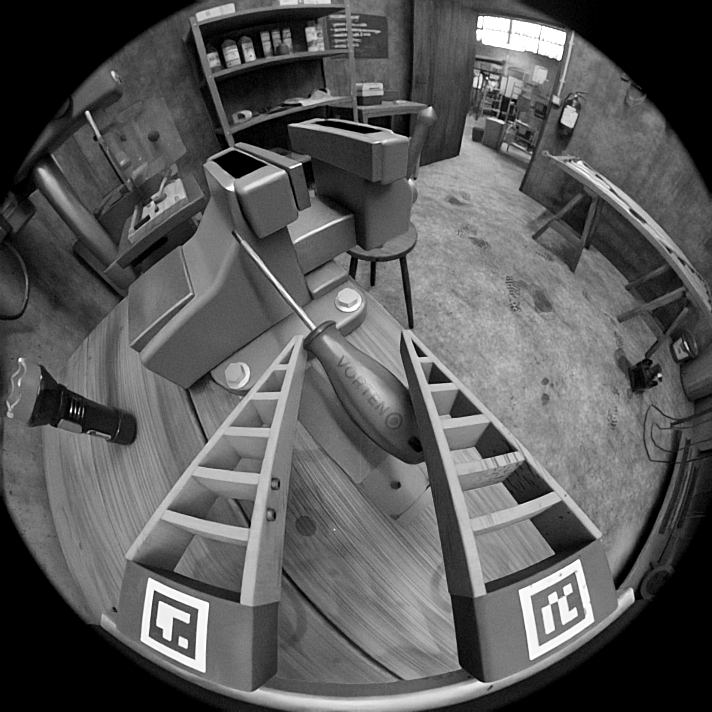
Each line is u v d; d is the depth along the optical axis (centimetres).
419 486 16.0
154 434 18.7
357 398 9.2
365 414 9.2
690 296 50.6
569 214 165.0
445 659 8.4
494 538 13.8
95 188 62.6
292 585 13.2
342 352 9.7
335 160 14.5
